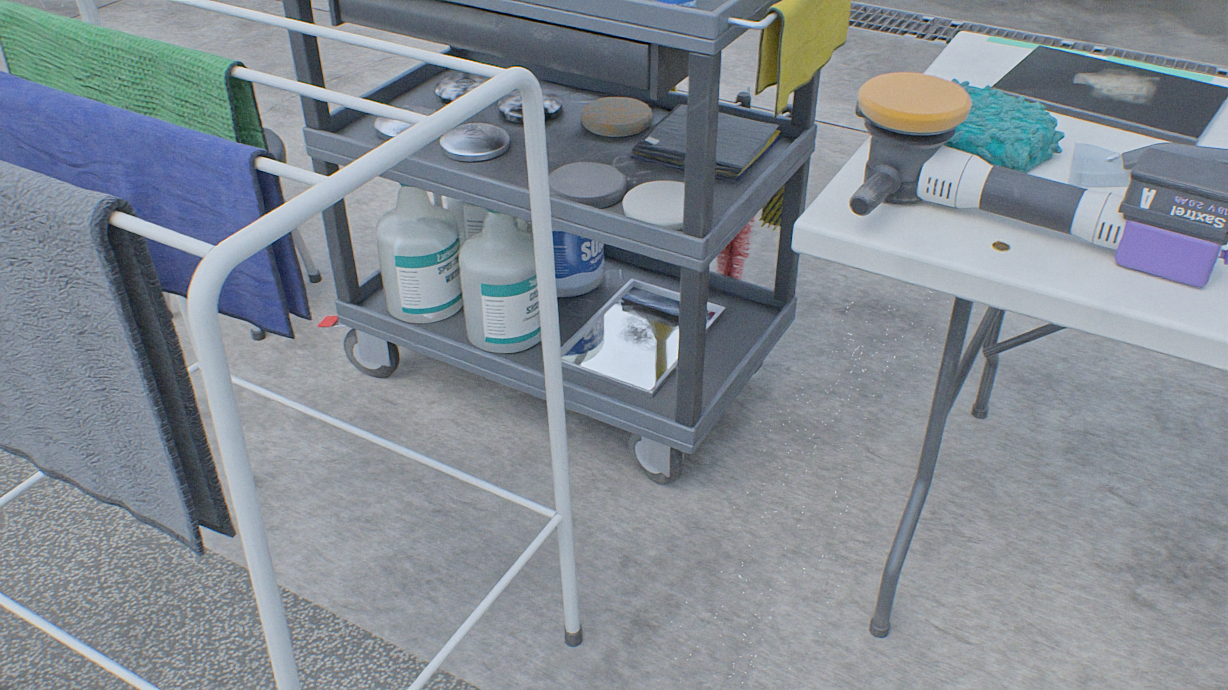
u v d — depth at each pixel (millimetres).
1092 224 1257
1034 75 1685
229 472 914
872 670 1695
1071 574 1852
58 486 2032
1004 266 1268
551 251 1276
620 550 1899
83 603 1807
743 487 2024
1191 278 1218
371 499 2002
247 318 1092
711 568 1865
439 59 1151
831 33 1677
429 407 2214
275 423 2176
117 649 1732
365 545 1910
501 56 1665
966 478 2042
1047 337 2402
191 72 1148
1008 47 1815
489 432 2152
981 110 1485
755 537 1923
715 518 1960
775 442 2125
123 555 1893
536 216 1242
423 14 1699
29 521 1959
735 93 3471
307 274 2618
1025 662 1707
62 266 939
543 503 1992
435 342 2071
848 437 2136
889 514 1967
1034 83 1660
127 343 947
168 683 1680
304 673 1694
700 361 1780
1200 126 1536
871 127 1352
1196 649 1726
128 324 926
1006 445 2116
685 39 1460
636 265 2331
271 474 2056
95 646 1737
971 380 2280
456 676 1689
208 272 823
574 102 2110
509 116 2035
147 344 994
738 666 1702
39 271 961
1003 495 2005
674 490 2018
